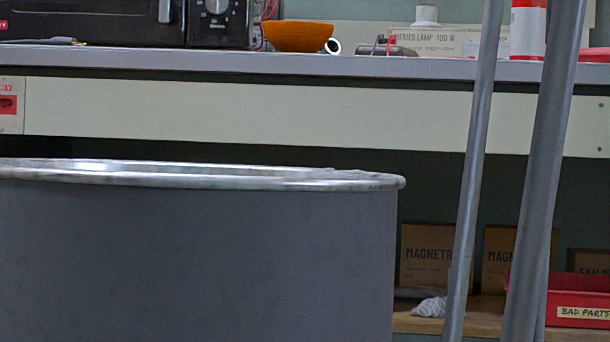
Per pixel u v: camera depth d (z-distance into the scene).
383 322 1.487
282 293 1.365
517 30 2.327
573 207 2.962
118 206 1.340
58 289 1.361
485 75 0.426
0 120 2.363
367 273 1.444
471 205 0.419
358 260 1.428
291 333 1.372
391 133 2.273
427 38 2.751
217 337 1.343
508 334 0.281
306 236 1.376
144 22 2.489
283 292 1.365
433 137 2.264
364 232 1.435
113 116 2.337
